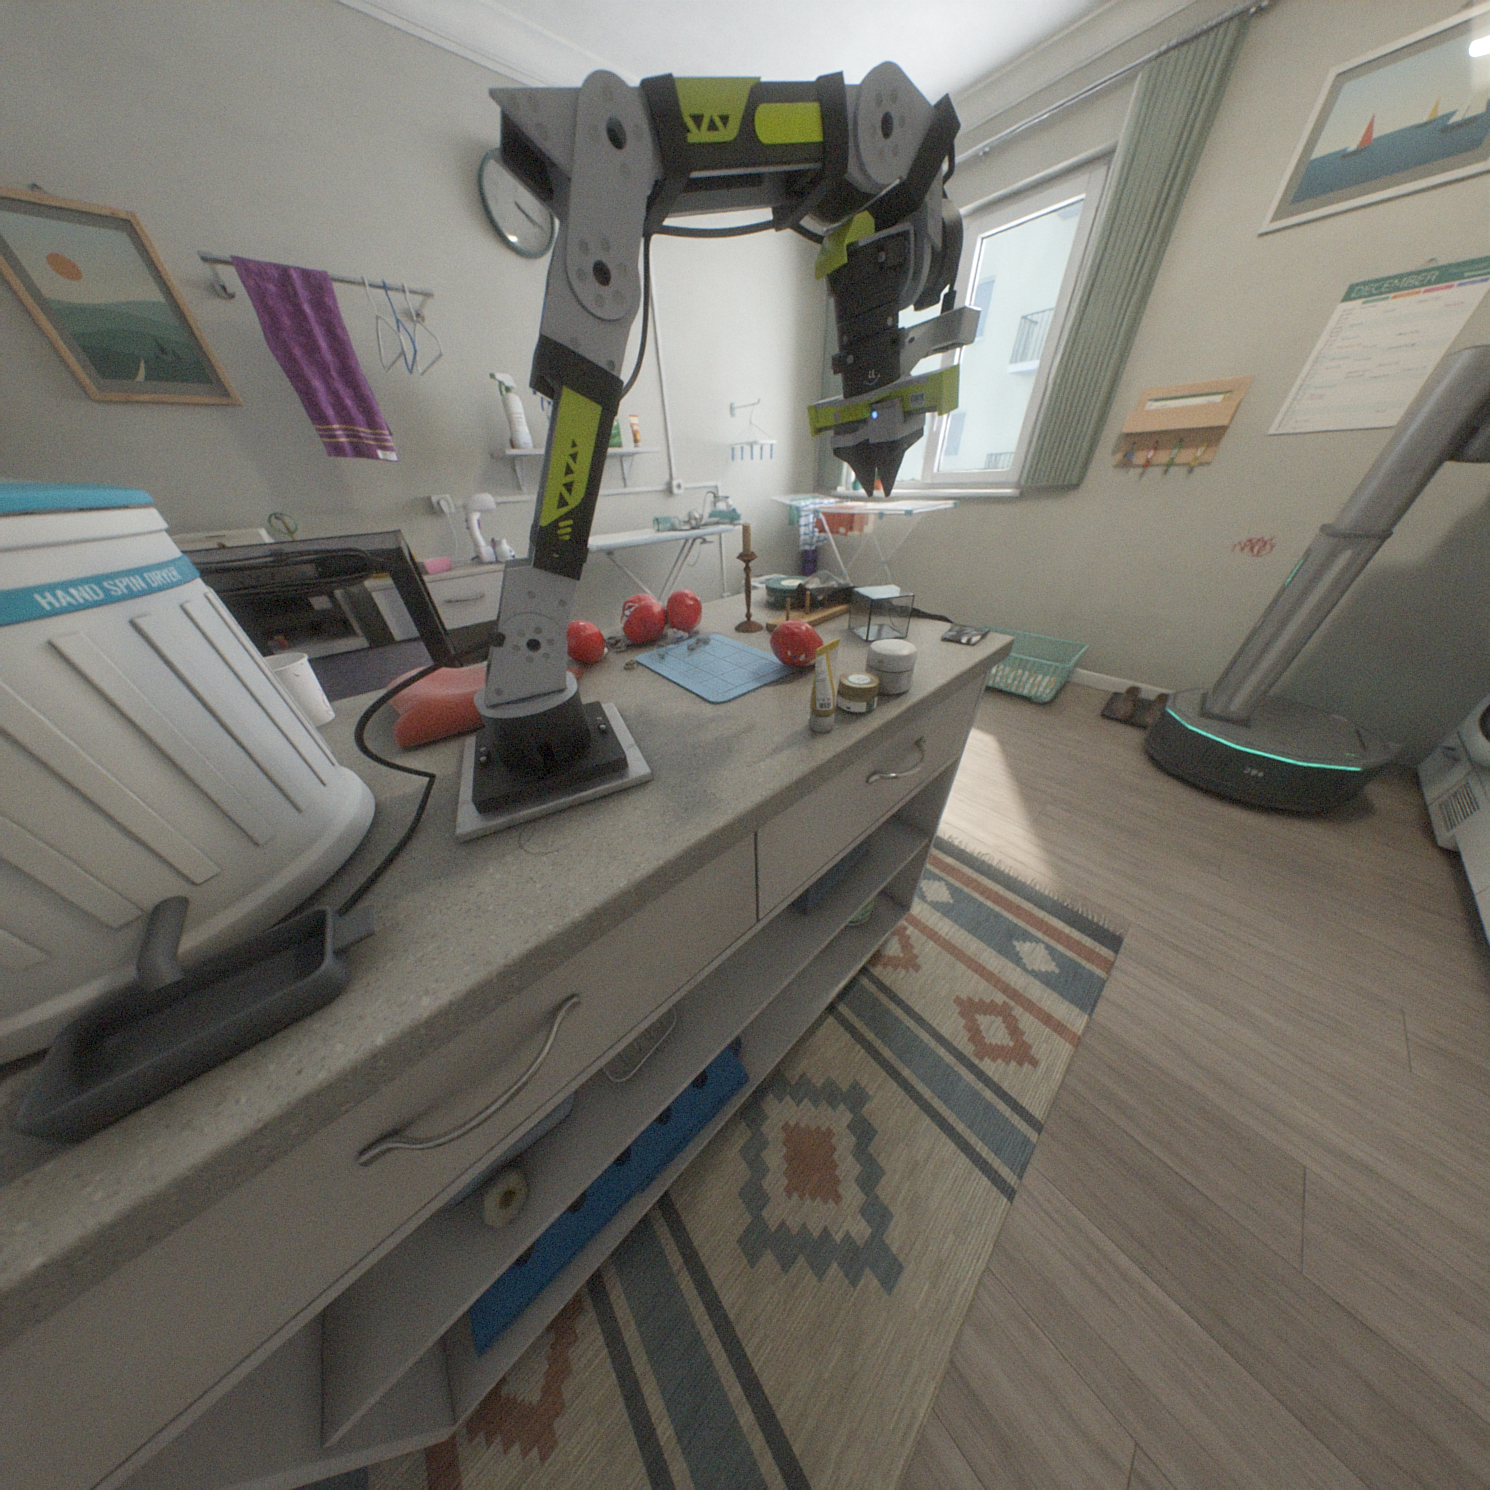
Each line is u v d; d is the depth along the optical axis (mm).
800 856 535
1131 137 1588
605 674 655
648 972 411
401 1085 272
